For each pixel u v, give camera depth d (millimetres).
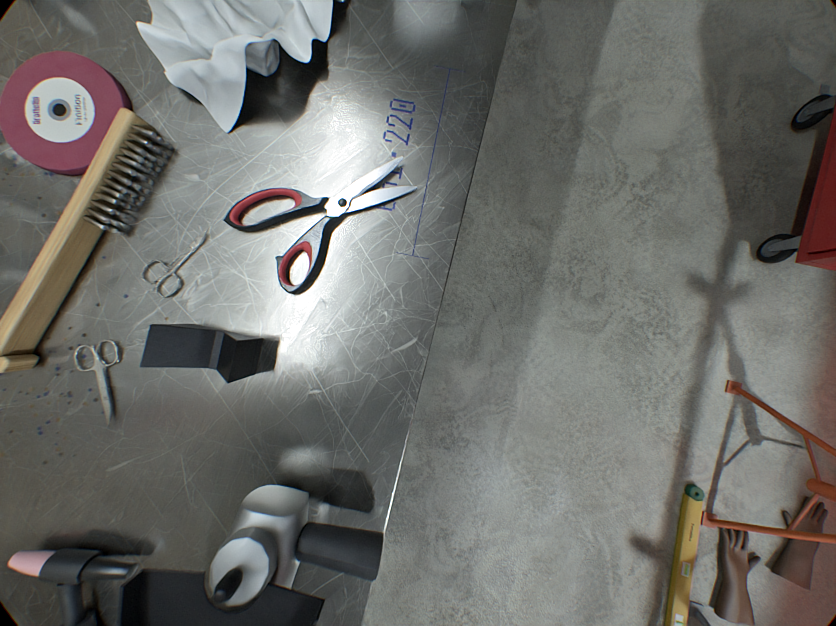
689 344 1212
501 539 1186
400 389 315
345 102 327
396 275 320
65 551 298
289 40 315
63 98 317
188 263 321
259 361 317
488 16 330
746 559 1165
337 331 318
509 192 1236
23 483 313
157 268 321
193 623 221
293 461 313
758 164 1237
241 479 312
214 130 326
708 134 1242
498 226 1231
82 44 329
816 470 1031
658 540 1185
